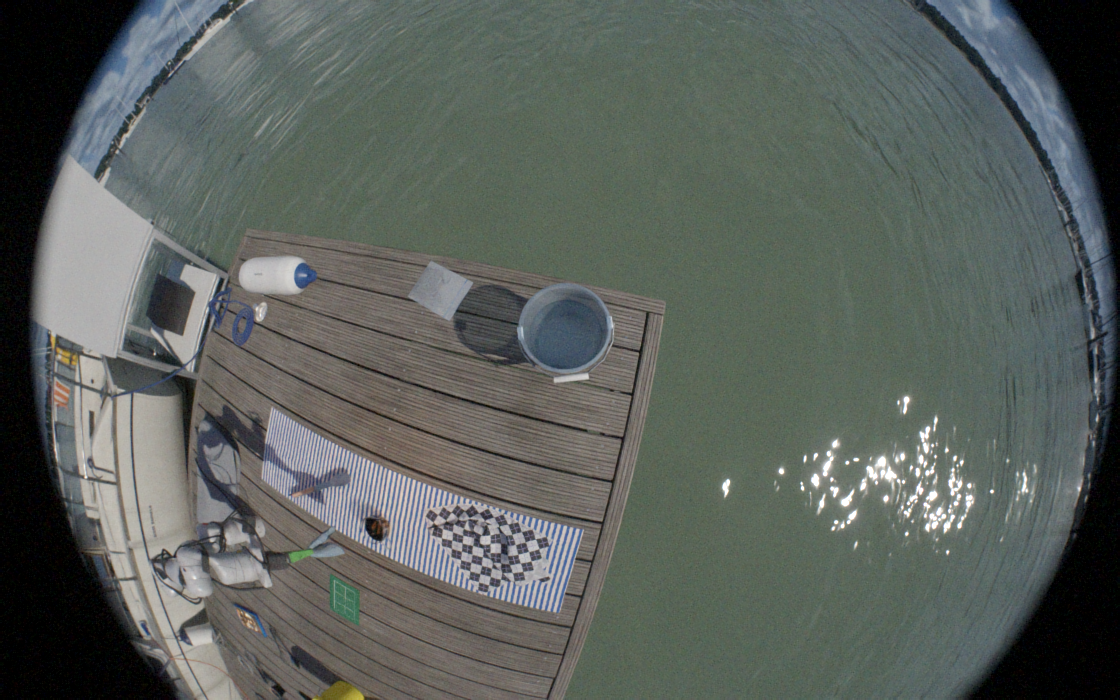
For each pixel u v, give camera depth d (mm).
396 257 1044
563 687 655
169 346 1224
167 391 1062
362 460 865
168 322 1094
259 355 950
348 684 571
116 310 536
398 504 833
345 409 907
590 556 802
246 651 493
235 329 967
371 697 569
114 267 483
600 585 775
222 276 1428
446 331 975
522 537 810
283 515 791
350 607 710
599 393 926
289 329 978
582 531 821
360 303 1002
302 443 869
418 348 961
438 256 1042
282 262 897
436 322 983
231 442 849
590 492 853
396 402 916
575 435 896
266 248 1080
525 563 779
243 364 939
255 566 338
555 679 669
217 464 763
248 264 899
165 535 617
